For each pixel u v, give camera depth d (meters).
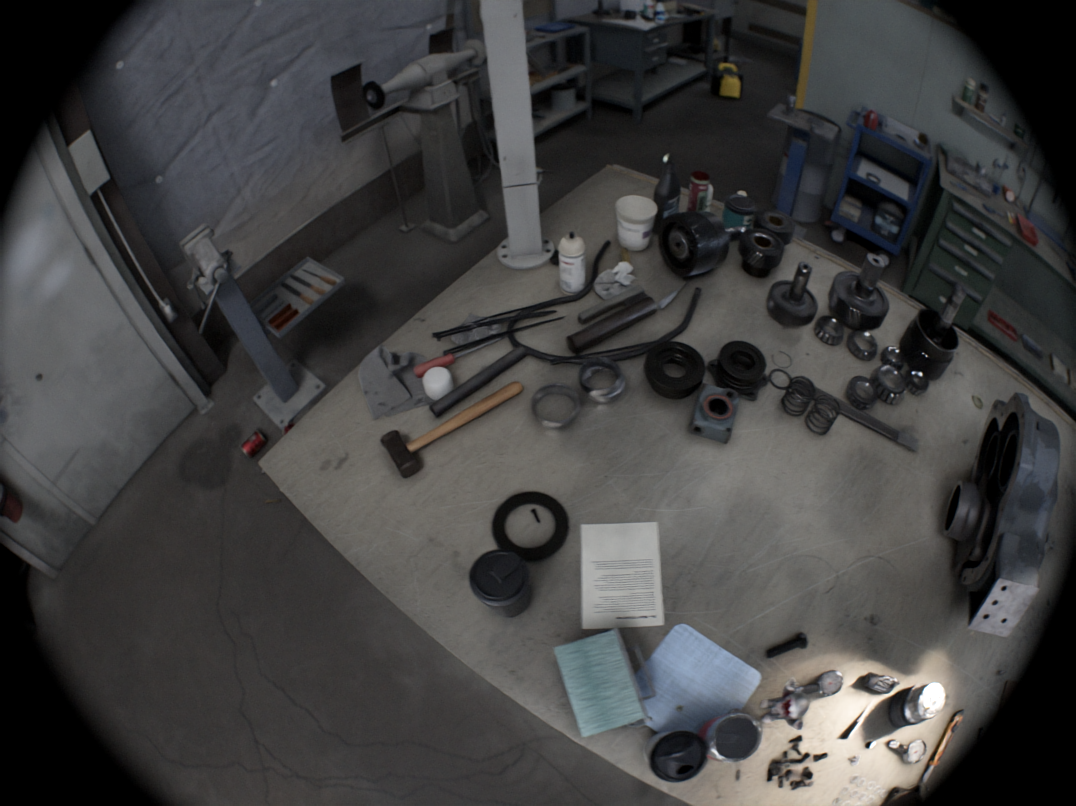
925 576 0.820
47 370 1.404
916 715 0.571
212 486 2.010
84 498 1.771
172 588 1.700
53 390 1.463
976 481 0.875
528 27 3.159
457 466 1.087
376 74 2.476
